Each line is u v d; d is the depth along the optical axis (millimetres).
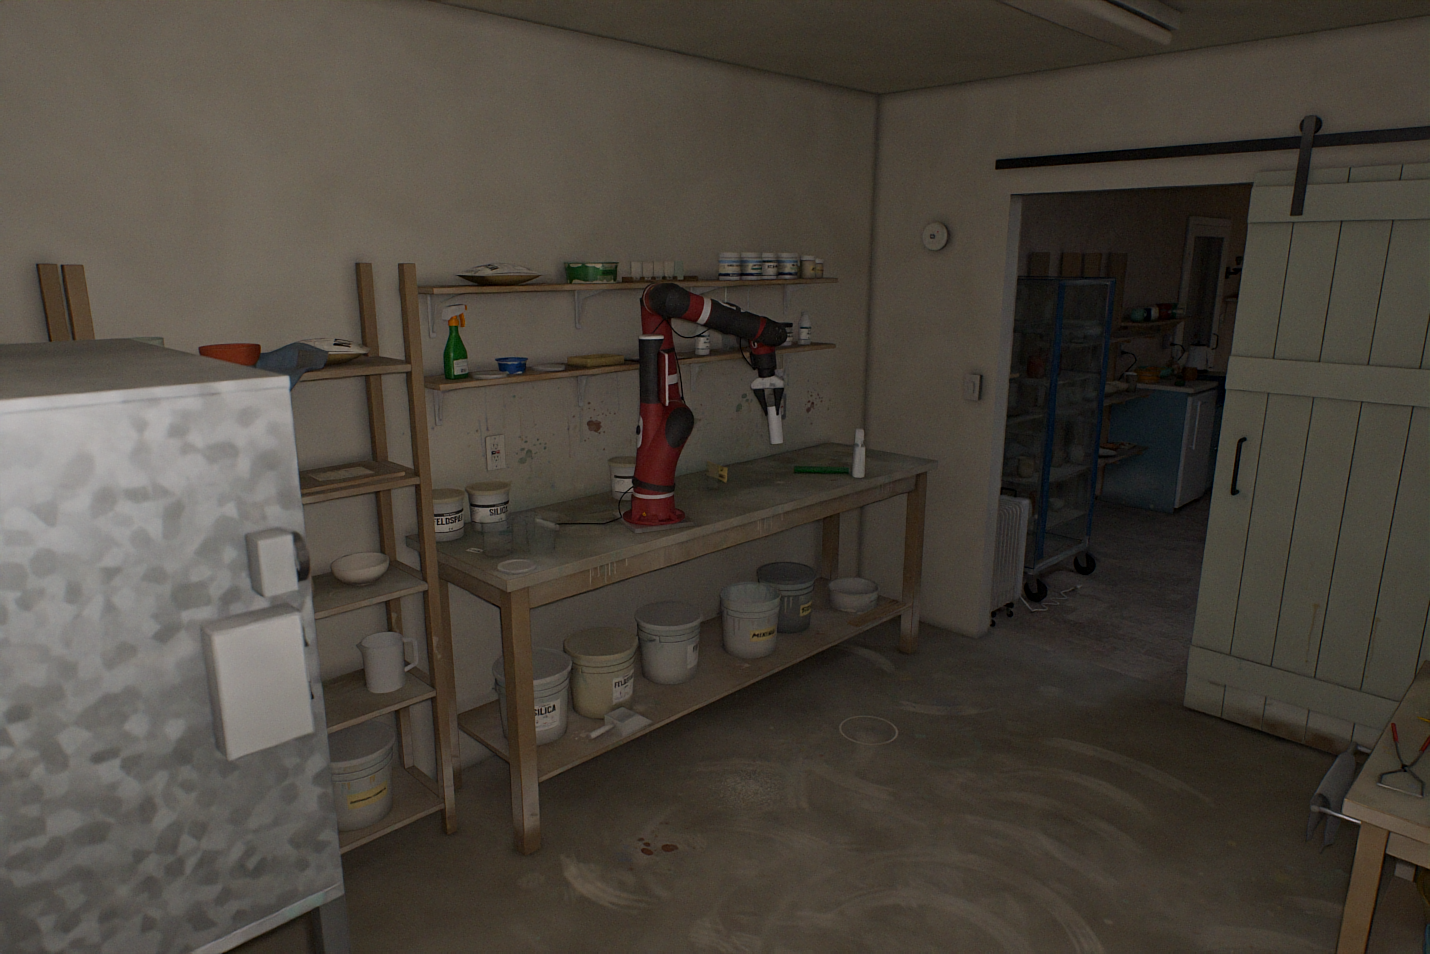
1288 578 3358
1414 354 2988
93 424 946
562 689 2962
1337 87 3041
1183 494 6556
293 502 1105
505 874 2705
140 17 2220
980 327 4096
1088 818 2981
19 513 915
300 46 2483
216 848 1110
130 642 1005
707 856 2788
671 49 3334
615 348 3423
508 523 3032
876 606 4138
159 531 1007
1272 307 3250
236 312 2483
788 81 3829
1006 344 4094
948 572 4429
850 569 4764
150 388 977
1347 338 3109
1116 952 2407
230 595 1071
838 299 4312
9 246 2119
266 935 2460
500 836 2883
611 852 2806
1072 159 3653
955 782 3184
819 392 4330
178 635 1039
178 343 2397
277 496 1090
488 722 3100
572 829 2918
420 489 2620
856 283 4389
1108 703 3751
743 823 2951
